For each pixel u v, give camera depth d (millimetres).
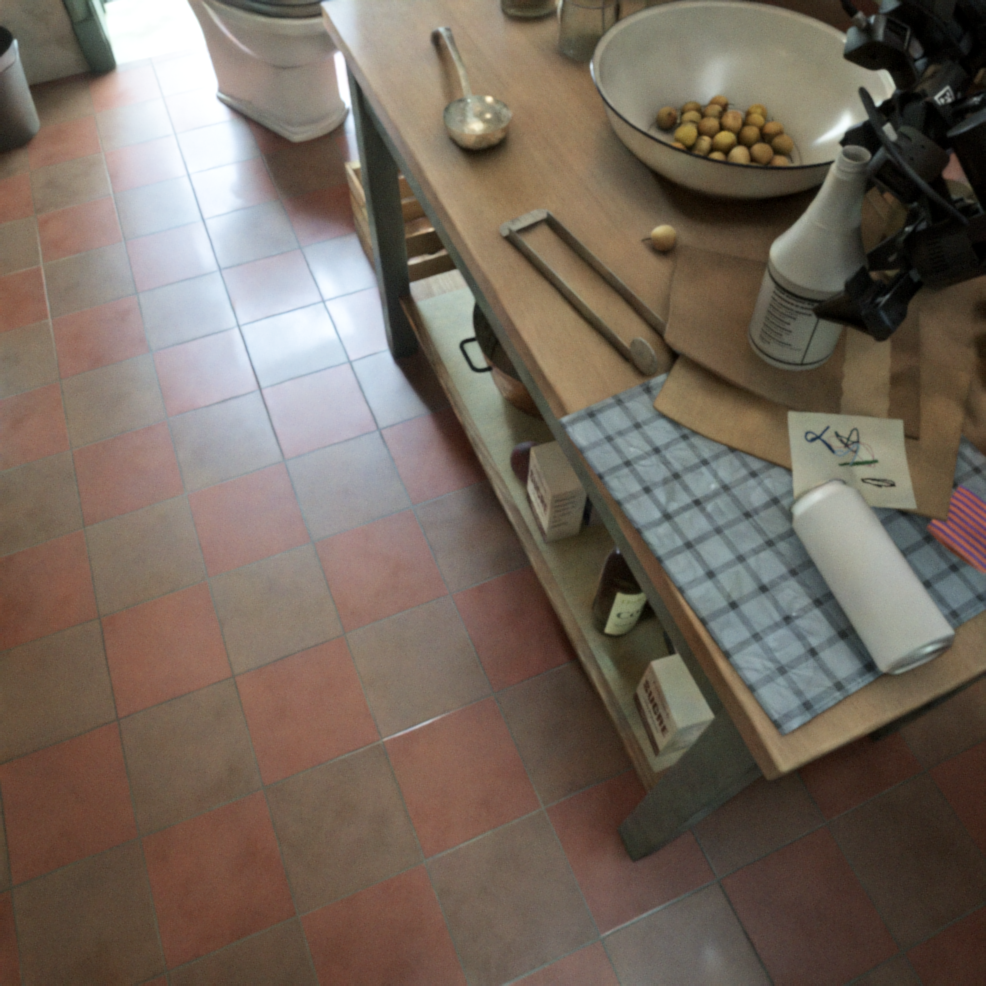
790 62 1051
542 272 912
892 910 1268
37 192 2233
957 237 589
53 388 1845
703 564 713
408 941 1246
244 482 1707
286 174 2271
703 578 706
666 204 981
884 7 739
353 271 2055
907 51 710
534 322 872
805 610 690
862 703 647
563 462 1298
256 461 1737
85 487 1698
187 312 1976
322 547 1624
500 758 1401
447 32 1079
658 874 1300
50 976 1210
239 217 2170
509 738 1420
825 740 631
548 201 982
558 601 1346
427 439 1770
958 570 711
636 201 984
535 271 915
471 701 1456
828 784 1377
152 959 1227
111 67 2569
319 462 1736
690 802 918
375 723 1433
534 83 1123
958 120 699
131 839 1322
